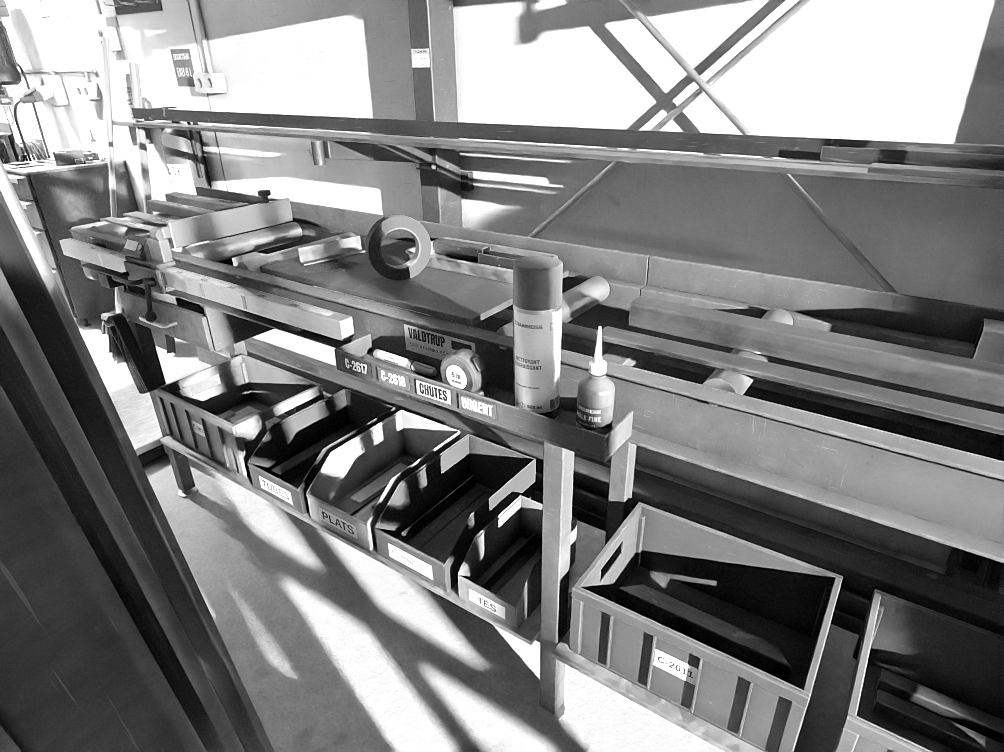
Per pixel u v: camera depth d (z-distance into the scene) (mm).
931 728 1030
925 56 1347
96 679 151
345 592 1679
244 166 2826
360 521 1449
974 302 1462
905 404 745
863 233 1538
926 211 1449
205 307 1523
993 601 1336
